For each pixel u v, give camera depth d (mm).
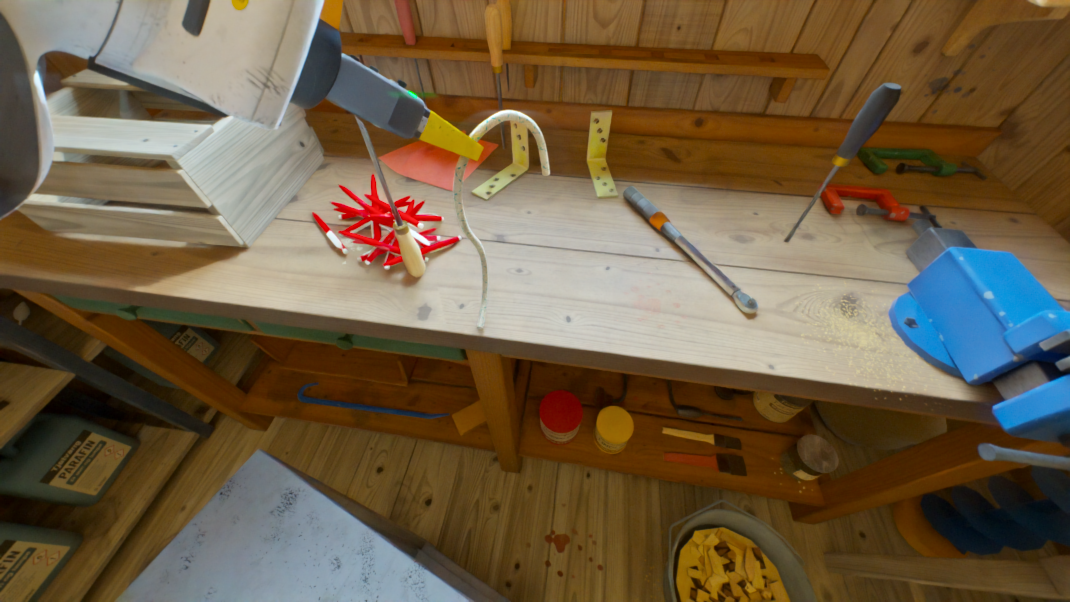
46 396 886
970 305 472
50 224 653
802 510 1092
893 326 539
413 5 777
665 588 1001
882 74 744
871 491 864
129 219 618
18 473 961
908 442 1118
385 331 567
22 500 1133
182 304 601
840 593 1026
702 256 607
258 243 661
